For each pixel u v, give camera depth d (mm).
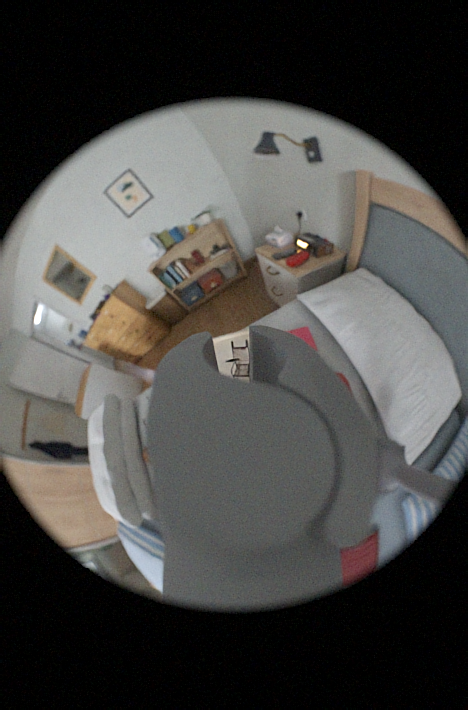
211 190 706
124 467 352
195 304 1604
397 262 184
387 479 81
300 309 453
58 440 655
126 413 535
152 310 1396
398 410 157
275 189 437
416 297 172
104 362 2121
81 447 926
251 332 92
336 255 431
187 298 1512
